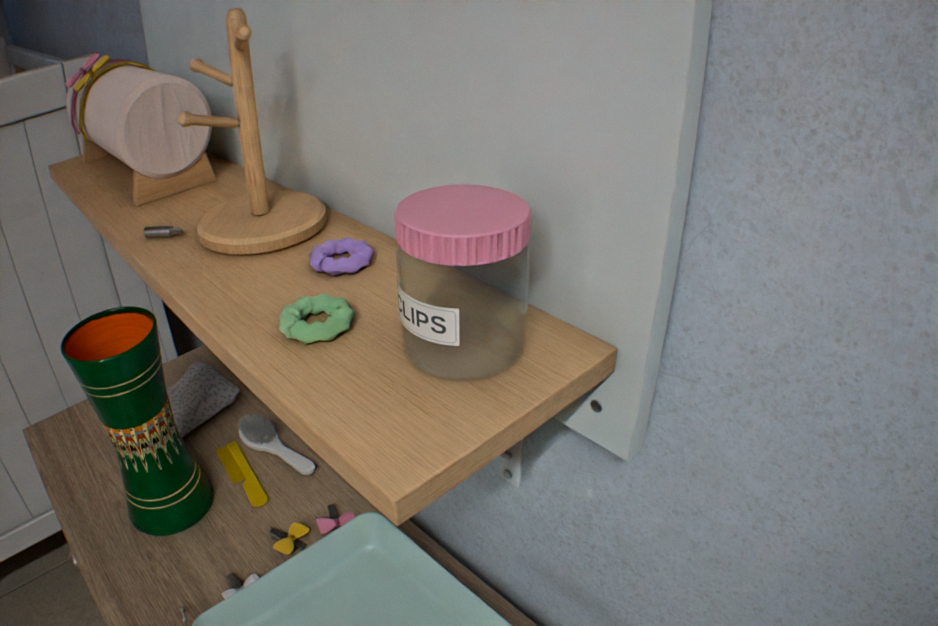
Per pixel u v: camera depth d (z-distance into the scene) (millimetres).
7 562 1138
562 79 334
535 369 362
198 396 882
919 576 317
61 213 876
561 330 396
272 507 749
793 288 322
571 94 334
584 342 385
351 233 515
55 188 854
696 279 366
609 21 298
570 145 348
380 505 293
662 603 498
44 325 917
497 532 645
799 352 333
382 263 470
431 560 637
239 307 419
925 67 231
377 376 356
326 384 350
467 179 420
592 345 382
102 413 618
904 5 226
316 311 405
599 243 361
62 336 947
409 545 659
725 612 448
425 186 454
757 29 281
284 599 631
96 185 641
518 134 372
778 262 323
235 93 459
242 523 725
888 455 311
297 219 505
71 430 849
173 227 517
